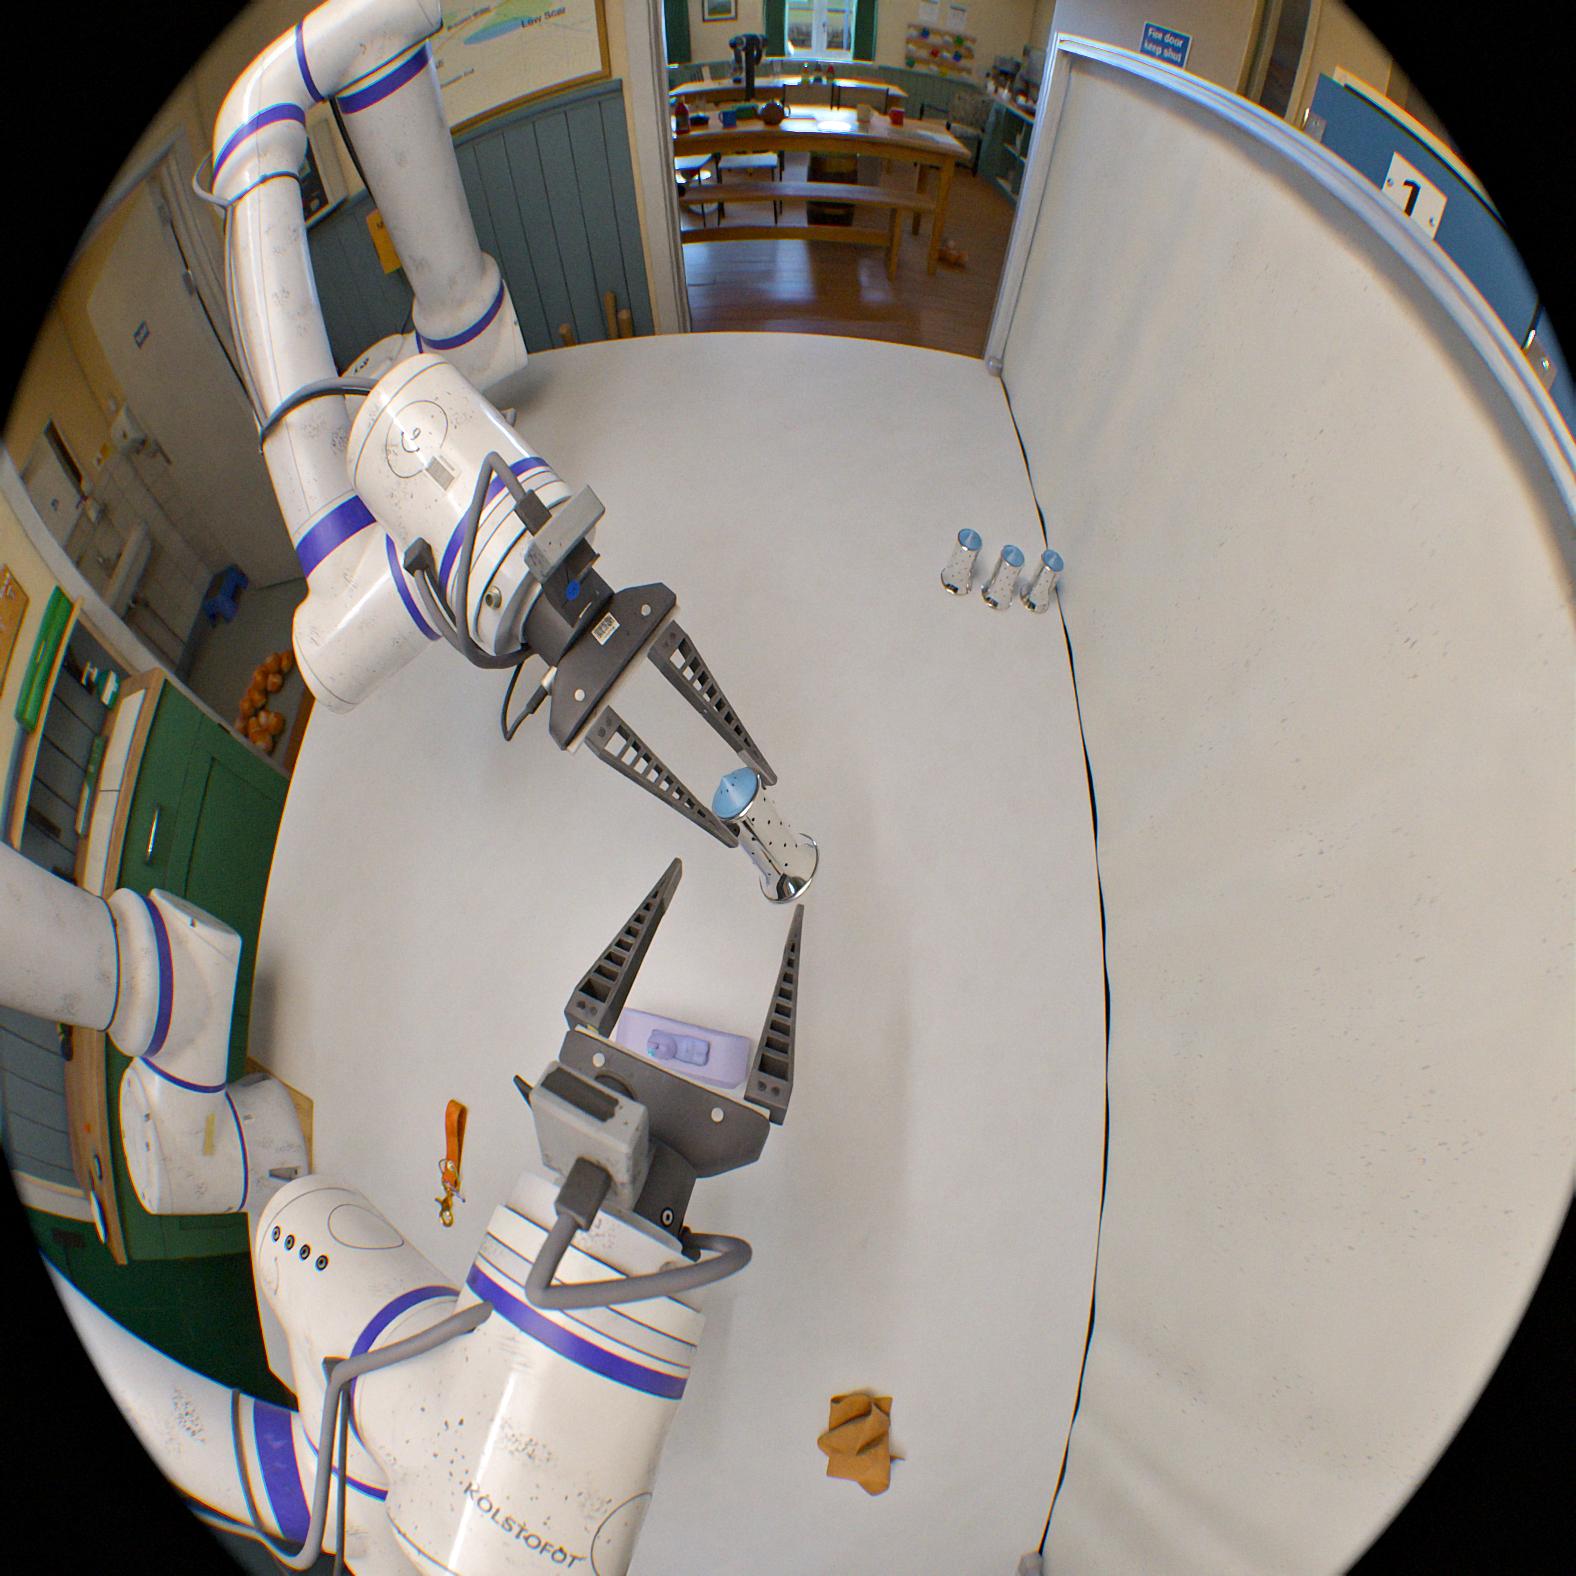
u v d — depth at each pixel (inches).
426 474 8.98
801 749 26.13
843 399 35.45
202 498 45.25
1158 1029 17.98
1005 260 42.82
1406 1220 4.09
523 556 9.96
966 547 26.75
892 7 98.82
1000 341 35.92
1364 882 8.52
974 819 25.14
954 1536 12.83
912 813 25.19
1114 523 22.86
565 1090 5.52
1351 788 9.33
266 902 22.28
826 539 30.57
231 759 32.83
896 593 29.36
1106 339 21.25
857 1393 16.47
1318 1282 6.32
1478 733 4.48
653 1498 13.82
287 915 22.18
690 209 115.91
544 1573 2.38
